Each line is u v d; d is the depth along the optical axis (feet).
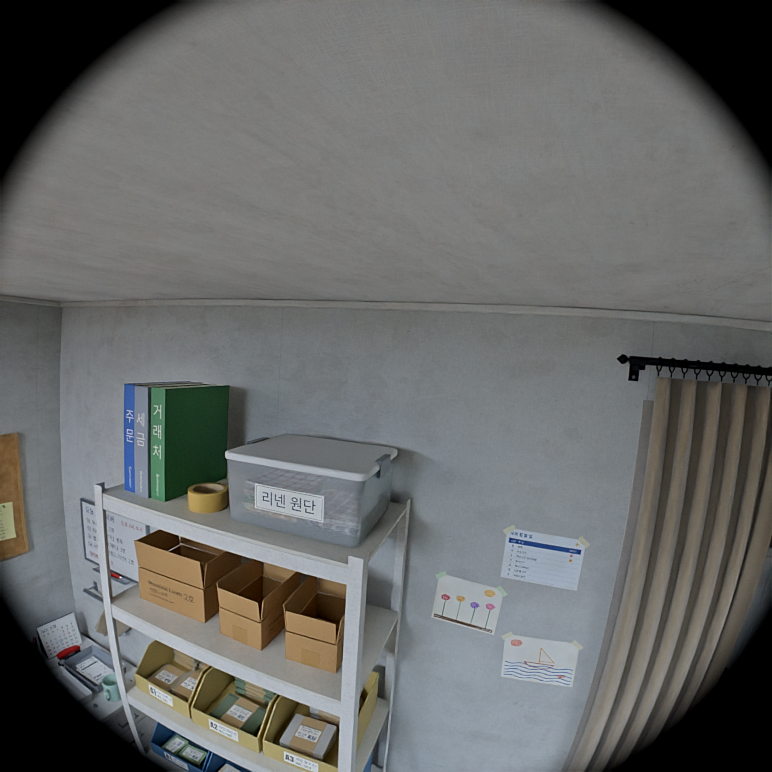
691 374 2.920
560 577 3.292
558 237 1.545
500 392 3.389
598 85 0.653
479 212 1.370
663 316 2.906
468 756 3.611
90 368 4.983
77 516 5.257
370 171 1.121
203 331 4.333
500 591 3.456
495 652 3.492
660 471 2.799
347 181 1.197
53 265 2.577
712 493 2.786
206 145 0.989
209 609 3.278
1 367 4.379
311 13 0.545
